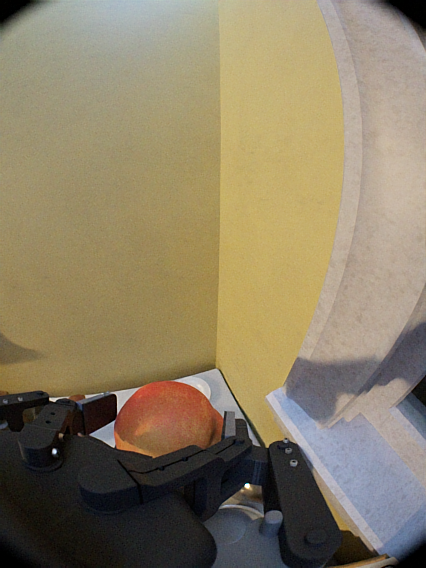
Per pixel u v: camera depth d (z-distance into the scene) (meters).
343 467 0.112
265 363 0.304
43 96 0.131
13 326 0.299
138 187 0.298
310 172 0.152
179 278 0.414
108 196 0.286
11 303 0.279
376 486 0.071
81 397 0.385
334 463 0.121
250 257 0.300
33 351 0.347
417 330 0.094
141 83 0.196
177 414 0.093
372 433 0.136
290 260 0.214
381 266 0.098
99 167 0.255
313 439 0.156
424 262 0.066
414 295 0.076
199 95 0.241
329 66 0.068
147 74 0.188
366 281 0.112
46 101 0.141
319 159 0.136
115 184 0.280
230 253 0.367
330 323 0.148
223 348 0.503
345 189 0.106
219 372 0.549
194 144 0.292
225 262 0.397
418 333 0.093
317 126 0.121
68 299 0.338
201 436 0.086
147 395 0.105
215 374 0.541
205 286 0.448
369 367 0.112
